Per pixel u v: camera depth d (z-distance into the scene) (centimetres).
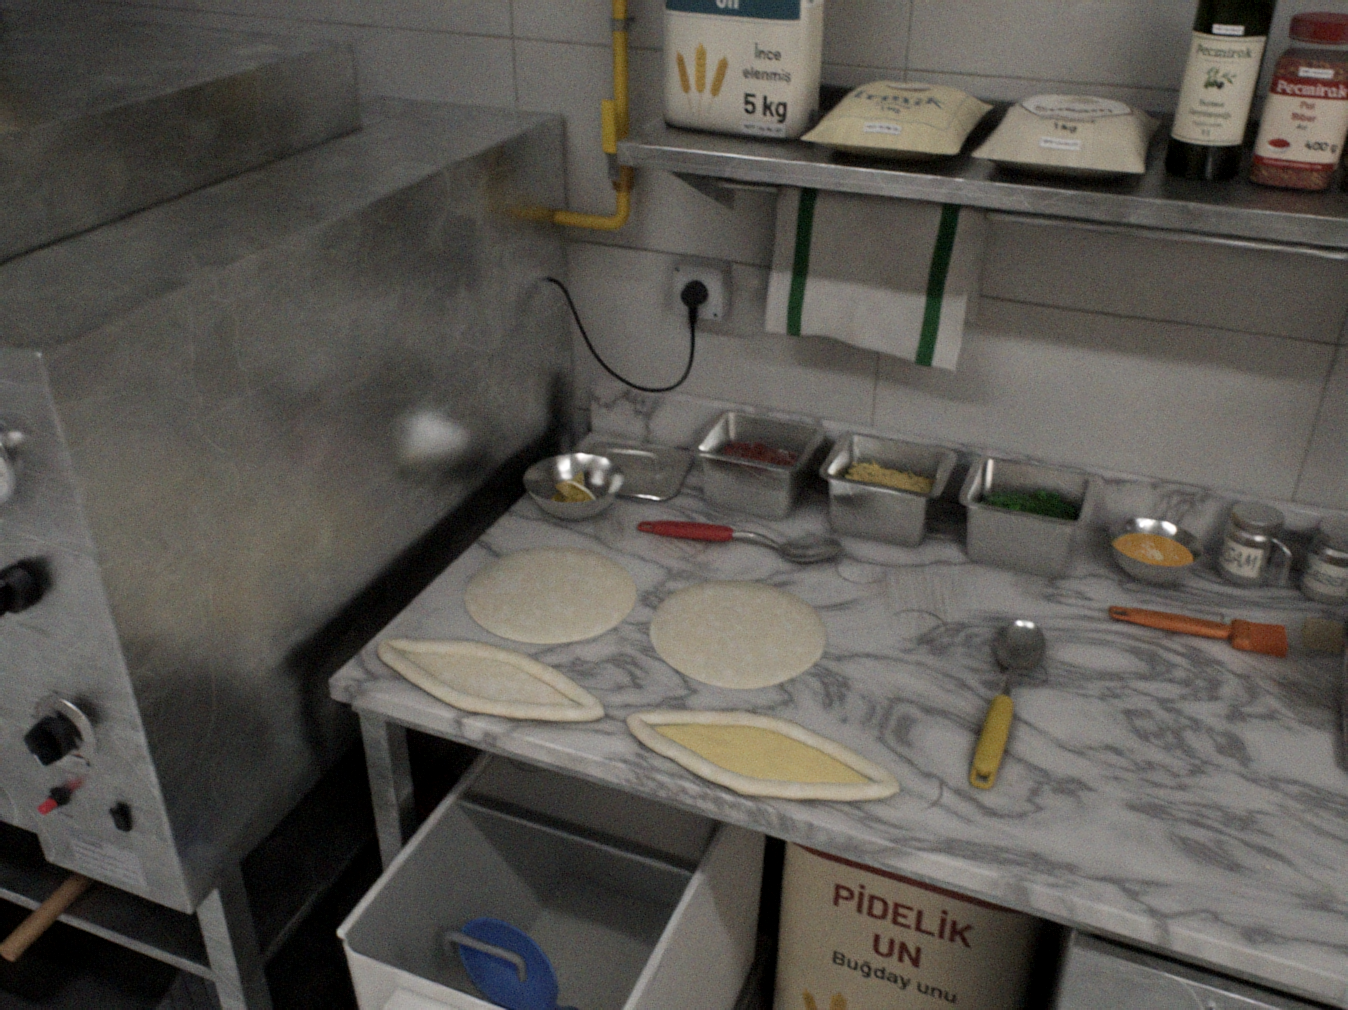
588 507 181.1
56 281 124.3
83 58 161.3
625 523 185.0
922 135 144.7
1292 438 170.3
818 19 153.6
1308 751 141.9
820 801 134.5
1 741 147.6
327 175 158.3
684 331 199.3
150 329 120.1
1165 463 178.7
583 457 192.2
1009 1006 181.2
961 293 170.0
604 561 175.4
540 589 169.2
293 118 165.8
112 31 178.6
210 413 130.0
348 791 188.3
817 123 166.7
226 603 138.3
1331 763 140.2
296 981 195.8
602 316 203.9
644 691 150.7
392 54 196.6
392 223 153.5
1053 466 182.1
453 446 177.8
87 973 197.2
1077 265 170.6
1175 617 161.5
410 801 167.8
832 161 149.9
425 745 197.3
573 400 214.1
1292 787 136.8
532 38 186.3
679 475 196.5
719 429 192.4
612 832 167.4
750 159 152.1
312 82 168.0
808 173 150.1
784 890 190.0
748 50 154.3
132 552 123.6
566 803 172.1
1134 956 126.1
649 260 195.8
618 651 157.6
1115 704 148.9
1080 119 142.1
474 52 191.0
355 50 198.9
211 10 206.0
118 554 121.9
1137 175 144.6
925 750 141.7
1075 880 125.0
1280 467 172.7
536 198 186.3
